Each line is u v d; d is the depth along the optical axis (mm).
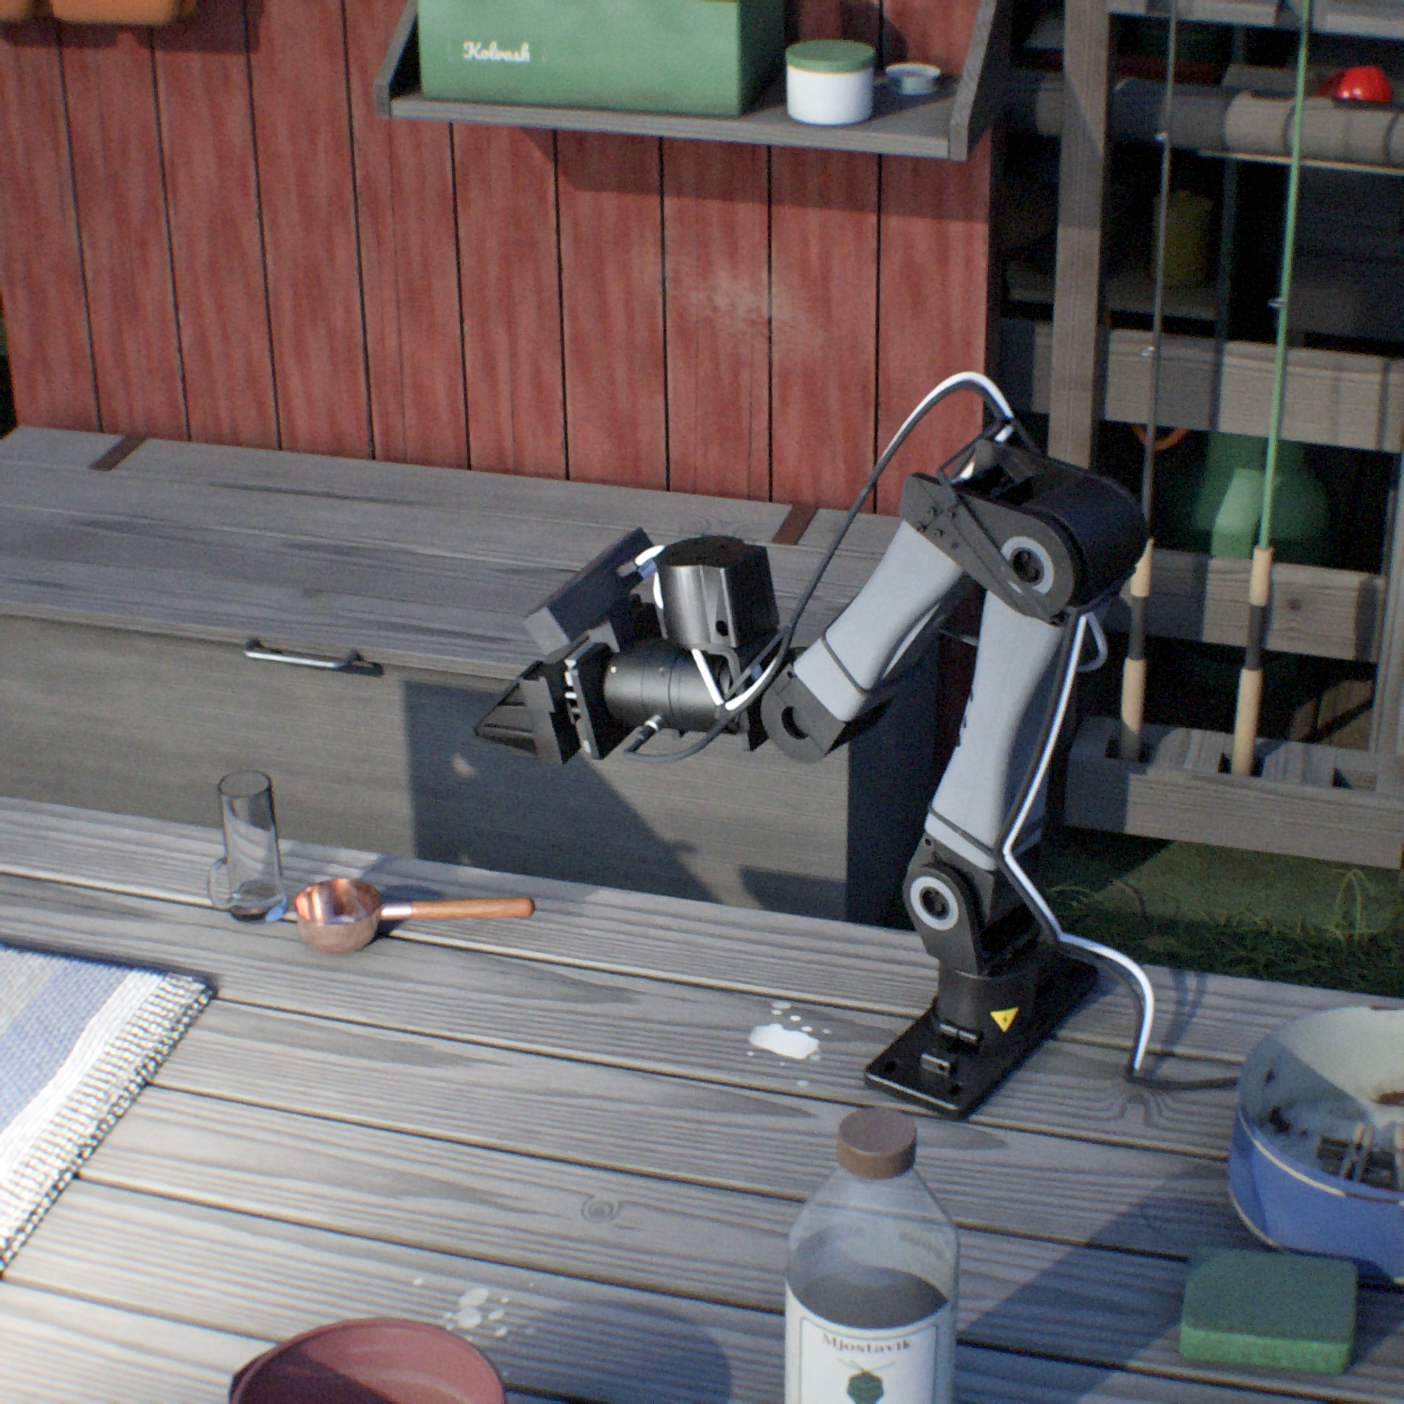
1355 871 3429
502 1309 1535
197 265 3449
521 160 3255
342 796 3147
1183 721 3781
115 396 3581
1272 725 3768
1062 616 1594
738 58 2869
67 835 1996
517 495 3369
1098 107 3005
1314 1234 1536
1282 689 3860
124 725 3187
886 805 3178
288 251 3403
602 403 3386
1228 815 3350
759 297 3258
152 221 3435
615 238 3272
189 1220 1605
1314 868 3436
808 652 1706
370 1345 1407
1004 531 1542
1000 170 3156
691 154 3191
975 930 1691
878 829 3149
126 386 3569
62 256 3498
